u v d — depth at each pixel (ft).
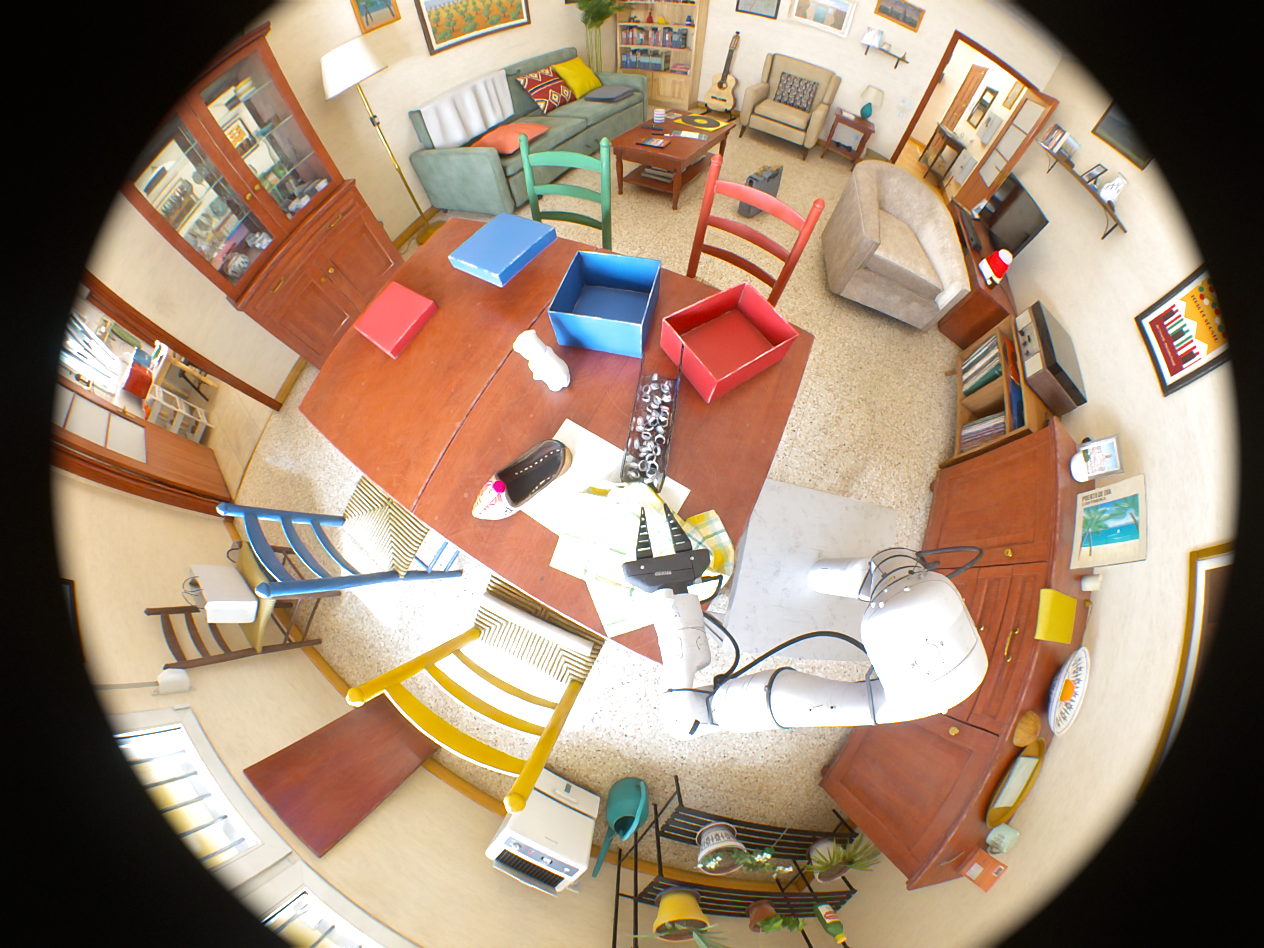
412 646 4.013
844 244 4.751
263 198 2.042
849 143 7.564
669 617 1.495
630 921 1.807
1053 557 1.831
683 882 1.970
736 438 2.304
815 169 7.523
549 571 2.049
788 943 1.366
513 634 2.823
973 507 3.476
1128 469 1.469
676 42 5.889
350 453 2.220
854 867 1.947
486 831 2.663
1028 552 2.245
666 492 2.197
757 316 2.442
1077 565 1.657
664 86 7.735
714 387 2.125
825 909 1.519
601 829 3.314
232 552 3.439
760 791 3.526
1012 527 2.628
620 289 2.618
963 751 1.754
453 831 2.370
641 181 6.152
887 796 2.186
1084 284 2.223
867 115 5.860
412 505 2.132
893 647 0.608
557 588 2.023
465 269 2.330
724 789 3.556
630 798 3.108
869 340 5.584
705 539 2.116
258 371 4.127
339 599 4.104
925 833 1.373
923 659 0.546
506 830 2.089
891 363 5.467
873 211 3.986
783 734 3.804
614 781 3.594
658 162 5.381
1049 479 2.212
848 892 1.692
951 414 5.240
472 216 6.421
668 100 8.283
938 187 8.580
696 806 3.470
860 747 3.187
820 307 5.734
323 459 4.736
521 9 3.210
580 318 2.117
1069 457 2.105
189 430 4.329
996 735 1.509
